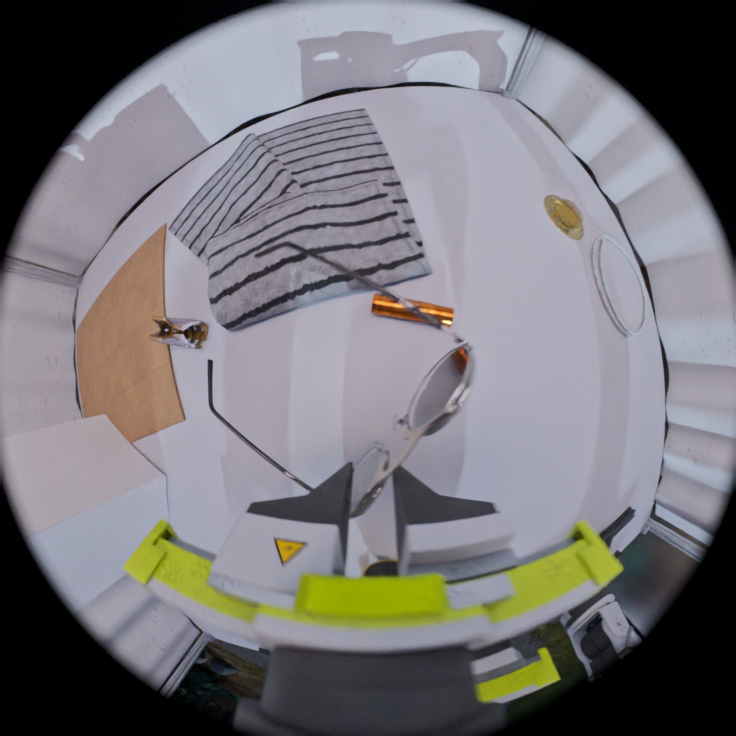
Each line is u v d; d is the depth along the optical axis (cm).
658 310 17.8
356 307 21.5
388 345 21.4
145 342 22.7
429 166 20.8
